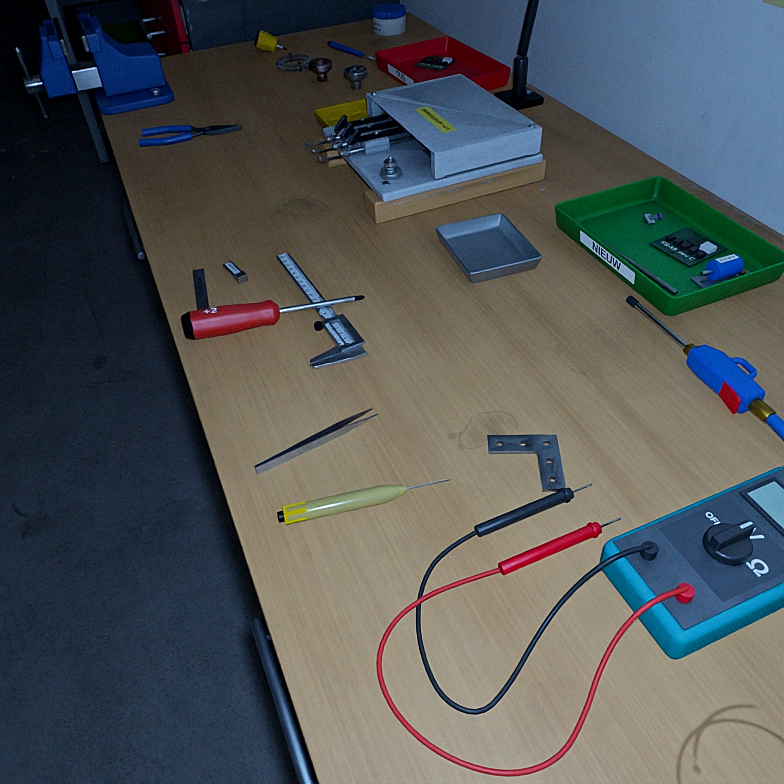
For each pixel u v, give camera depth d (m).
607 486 0.573
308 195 0.961
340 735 0.441
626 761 0.421
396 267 0.822
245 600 1.524
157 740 1.318
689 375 0.663
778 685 0.449
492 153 0.892
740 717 0.436
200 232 0.903
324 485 0.588
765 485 0.520
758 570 0.471
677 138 0.967
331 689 0.462
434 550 0.537
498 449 0.602
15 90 3.932
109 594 1.552
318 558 0.537
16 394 2.055
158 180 1.018
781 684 0.450
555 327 0.726
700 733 0.430
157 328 2.253
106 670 1.424
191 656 1.437
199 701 1.368
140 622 1.499
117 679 1.409
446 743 0.434
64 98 3.800
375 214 0.886
